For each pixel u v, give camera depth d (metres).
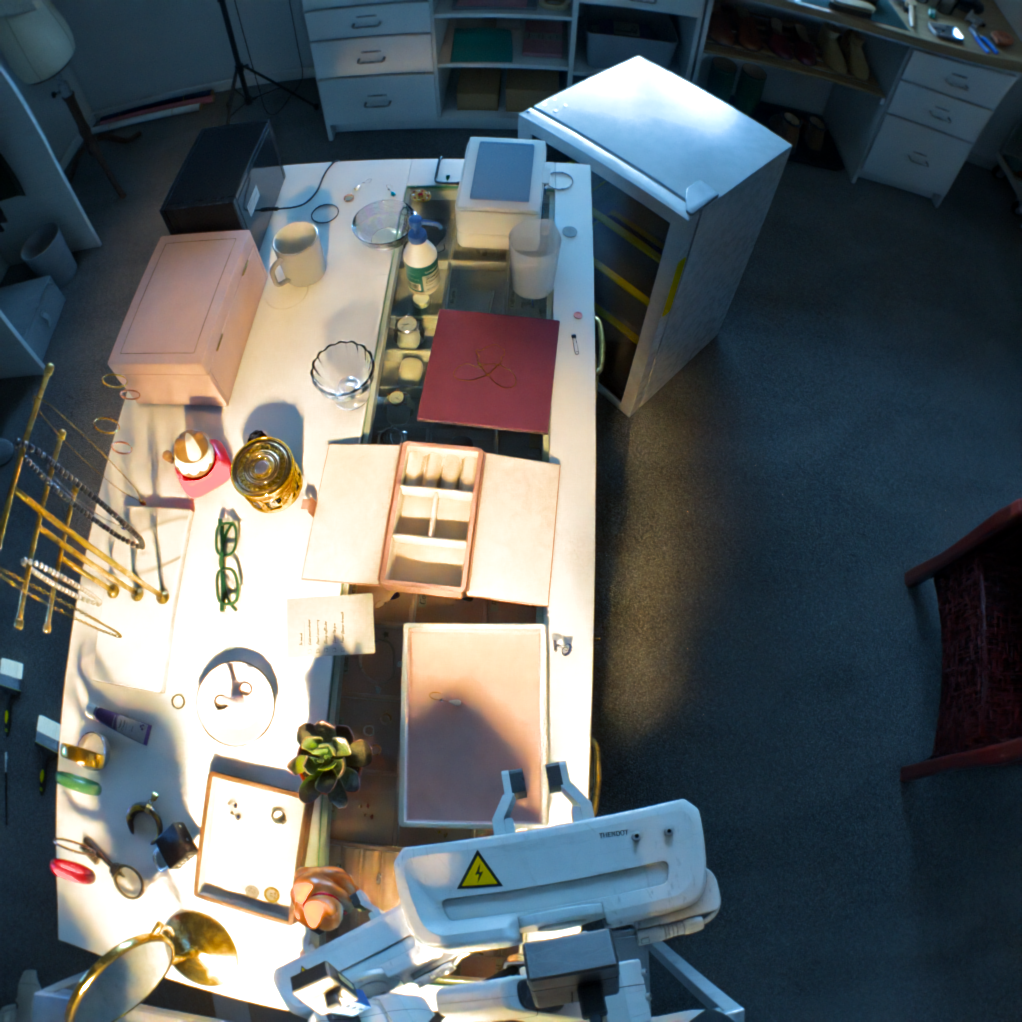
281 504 1.042
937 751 1.613
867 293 2.357
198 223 1.121
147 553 1.014
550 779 0.467
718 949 1.602
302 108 2.730
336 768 0.845
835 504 2.055
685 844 0.421
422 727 0.942
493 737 0.938
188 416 1.119
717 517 2.040
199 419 1.117
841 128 2.586
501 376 1.130
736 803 1.752
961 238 2.518
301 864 0.856
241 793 0.904
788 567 1.985
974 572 1.593
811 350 2.254
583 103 1.492
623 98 1.504
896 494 2.067
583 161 1.448
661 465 2.098
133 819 0.880
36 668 1.861
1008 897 1.576
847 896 1.634
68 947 1.539
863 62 2.088
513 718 0.947
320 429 1.107
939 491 2.072
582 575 1.024
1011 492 2.073
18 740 1.773
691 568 1.986
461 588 0.980
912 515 2.042
